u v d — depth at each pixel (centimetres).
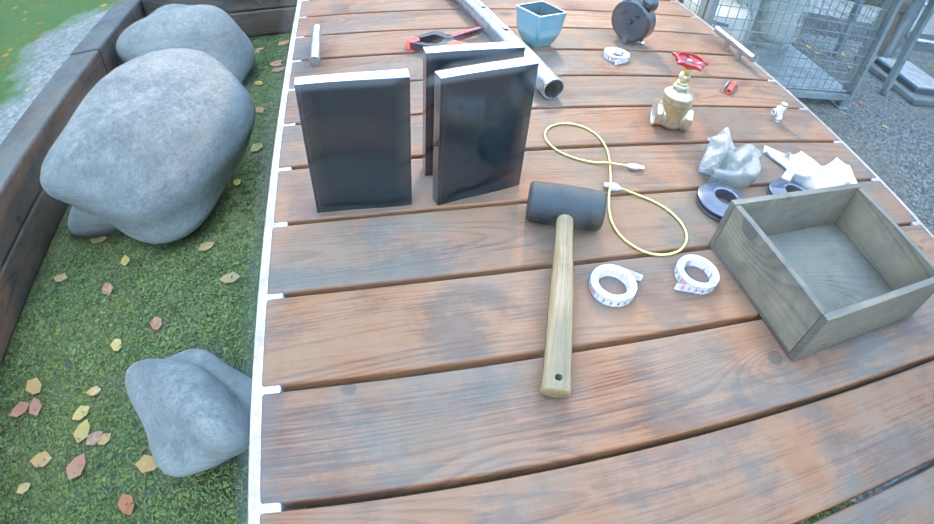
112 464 96.7
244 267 137.0
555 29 114.3
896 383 58.7
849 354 61.9
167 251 138.7
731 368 60.0
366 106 63.2
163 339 119.5
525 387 57.2
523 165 85.1
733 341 62.8
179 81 135.6
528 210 72.1
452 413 54.6
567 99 101.3
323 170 69.3
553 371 55.7
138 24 179.0
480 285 66.9
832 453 52.0
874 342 63.4
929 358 62.8
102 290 127.4
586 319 64.0
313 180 70.2
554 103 99.9
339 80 60.1
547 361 57.0
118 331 119.8
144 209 122.2
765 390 57.9
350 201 74.3
